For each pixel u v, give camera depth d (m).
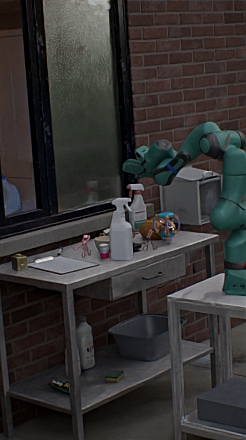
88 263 4.284
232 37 5.717
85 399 4.239
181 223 5.469
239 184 3.942
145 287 4.352
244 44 5.821
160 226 4.694
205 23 5.502
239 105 5.827
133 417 4.611
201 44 5.488
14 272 4.218
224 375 4.460
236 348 5.558
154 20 5.149
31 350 4.628
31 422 4.627
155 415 4.619
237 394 4.162
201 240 4.654
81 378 4.518
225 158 3.948
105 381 4.445
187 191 5.192
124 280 4.235
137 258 4.342
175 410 4.153
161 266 4.431
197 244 4.628
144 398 4.855
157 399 4.829
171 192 5.270
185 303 4.008
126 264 4.236
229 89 5.733
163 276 4.448
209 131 4.044
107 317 5.040
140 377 4.480
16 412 4.582
